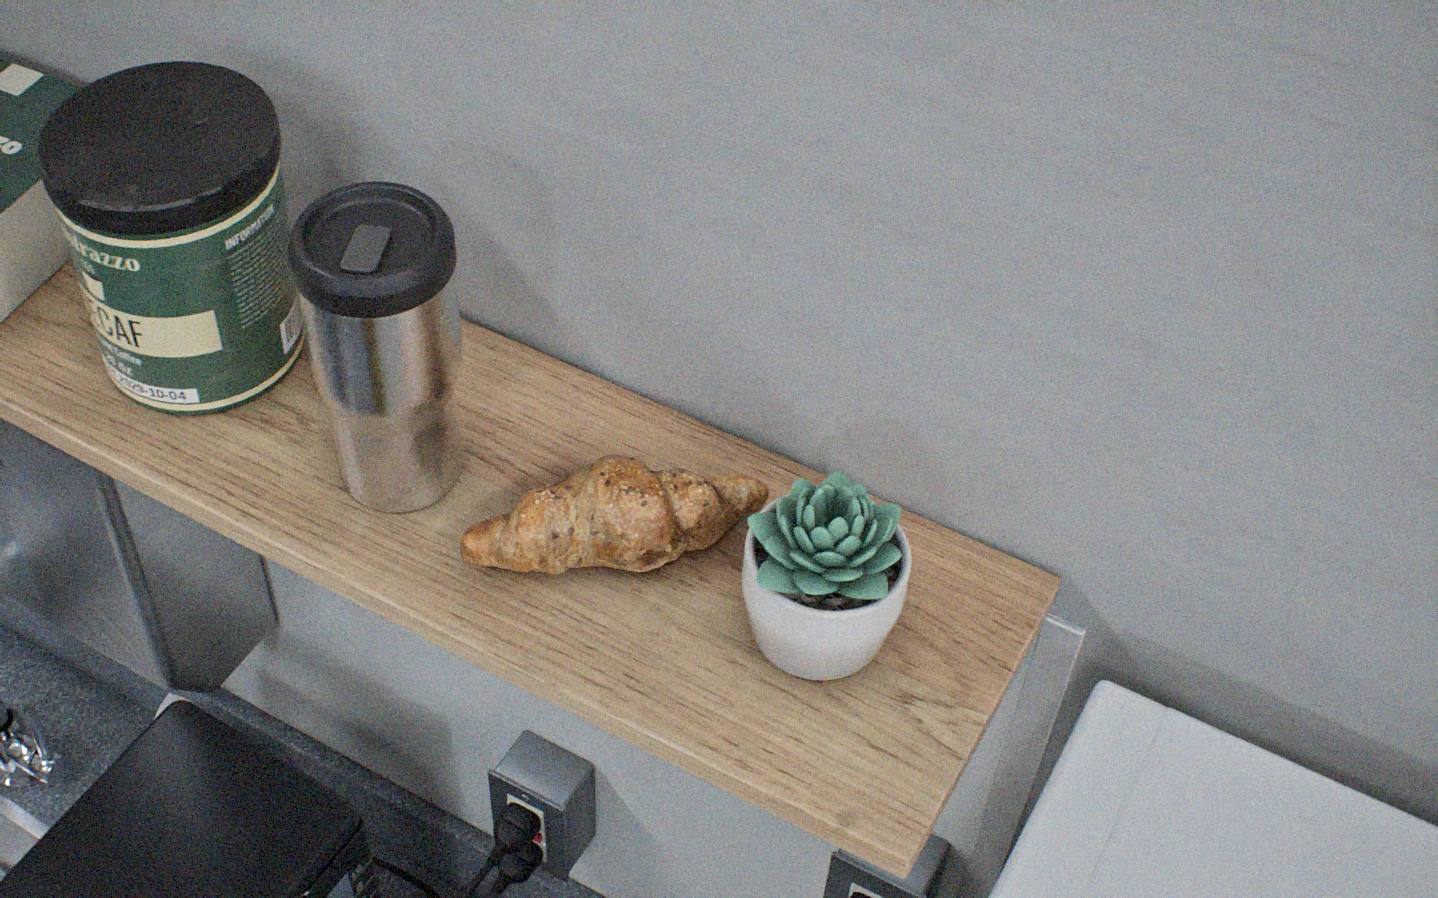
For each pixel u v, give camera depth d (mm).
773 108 825
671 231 917
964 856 1167
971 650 895
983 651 895
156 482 957
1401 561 806
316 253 837
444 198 995
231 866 1256
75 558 1275
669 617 905
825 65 792
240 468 965
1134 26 696
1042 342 835
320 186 1047
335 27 945
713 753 850
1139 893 803
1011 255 810
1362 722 891
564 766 1345
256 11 970
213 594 1351
